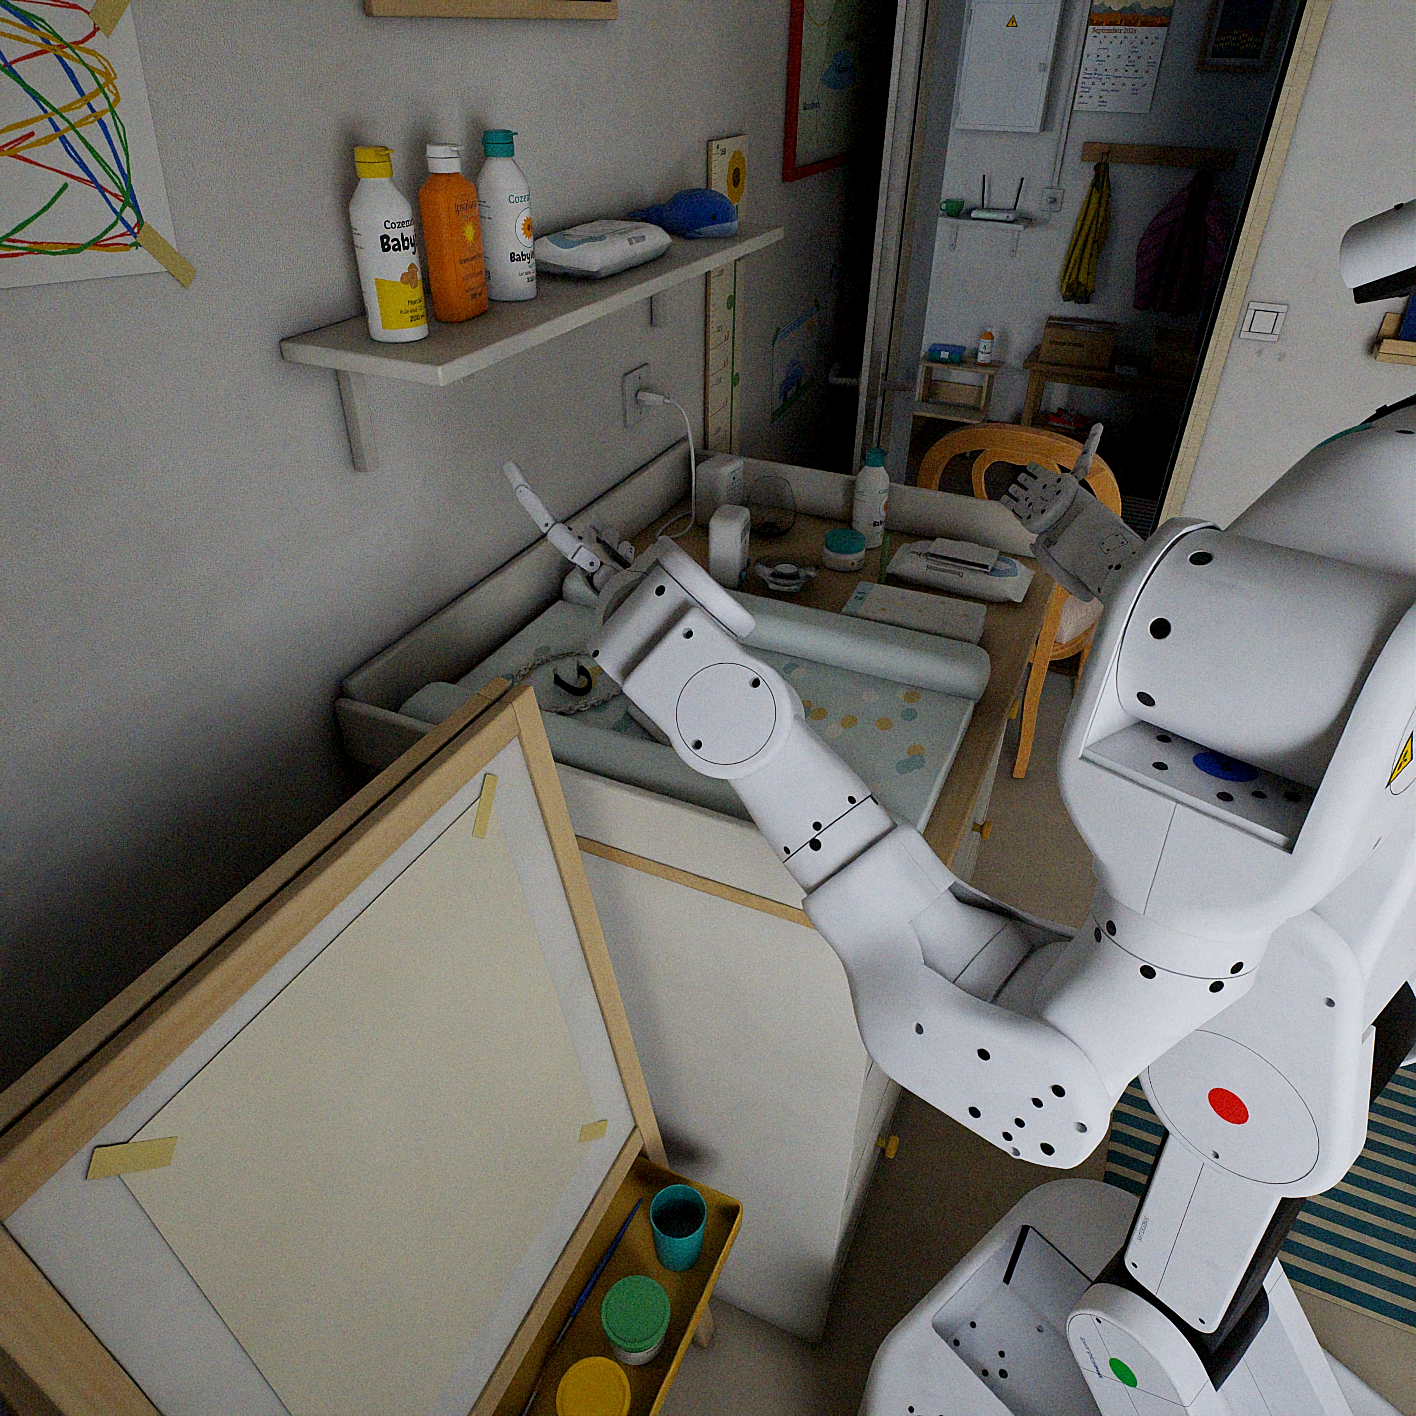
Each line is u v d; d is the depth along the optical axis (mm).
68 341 818
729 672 638
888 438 3141
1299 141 2265
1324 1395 1003
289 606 1112
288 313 1012
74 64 767
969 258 4685
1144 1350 937
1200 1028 738
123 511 900
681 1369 1526
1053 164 4353
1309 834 429
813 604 1607
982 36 4138
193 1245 705
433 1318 951
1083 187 4351
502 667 1374
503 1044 1015
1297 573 449
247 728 1100
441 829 906
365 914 828
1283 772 463
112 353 854
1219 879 464
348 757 1250
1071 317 4632
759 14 1788
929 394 5015
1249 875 452
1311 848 429
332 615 1177
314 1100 795
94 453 862
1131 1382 969
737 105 1798
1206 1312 914
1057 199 4407
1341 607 429
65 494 847
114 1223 652
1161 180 4221
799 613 1428
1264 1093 714
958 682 1324
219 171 903
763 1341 1560
